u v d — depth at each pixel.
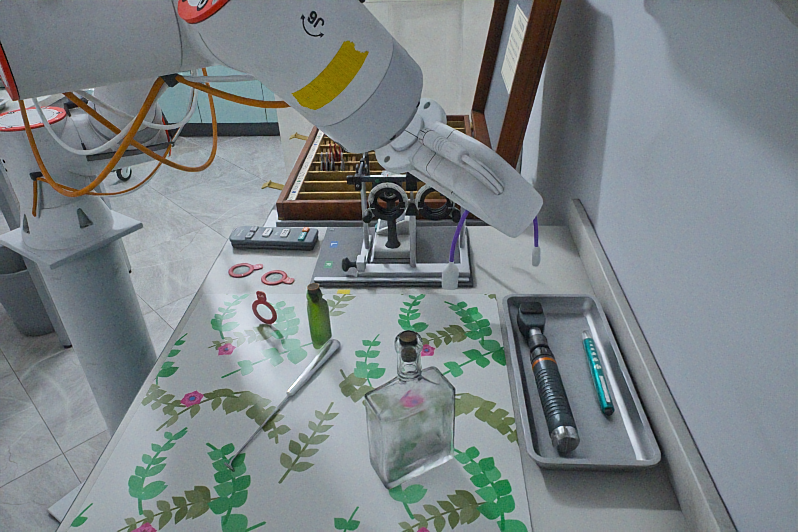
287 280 0.873
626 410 0.635
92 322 1.147
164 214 2.830
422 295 0.833
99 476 0.592
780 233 0.414
